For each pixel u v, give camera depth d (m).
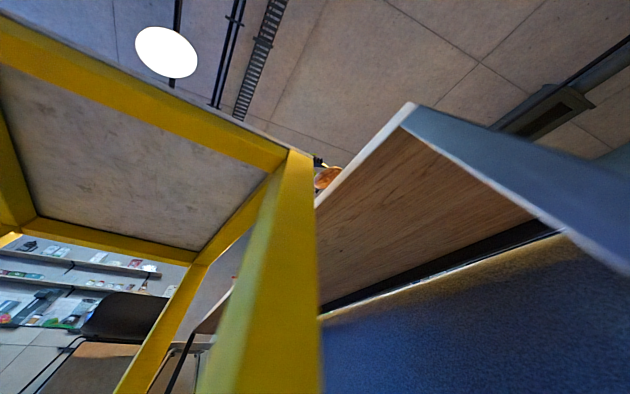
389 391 0.457
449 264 0.427
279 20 1.570
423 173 0.272
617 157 2.475
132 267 2.844
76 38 1.779
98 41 1.792
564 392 0.267
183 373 2.303
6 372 1.587
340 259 0.470
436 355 0.407
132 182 0.320
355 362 0.569
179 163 0.290
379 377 0.491
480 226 0.362
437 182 0.284
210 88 2.068
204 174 0.305
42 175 0.312
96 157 0.284
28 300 2.289
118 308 1.154
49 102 0.228
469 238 0.393
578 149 2.533
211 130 0.214
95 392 1.159
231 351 0.081
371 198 0.311
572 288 0.301
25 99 0.226
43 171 0.305
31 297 2.317
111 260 2.928
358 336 0.596
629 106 2.136
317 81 2.005
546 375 0.285
